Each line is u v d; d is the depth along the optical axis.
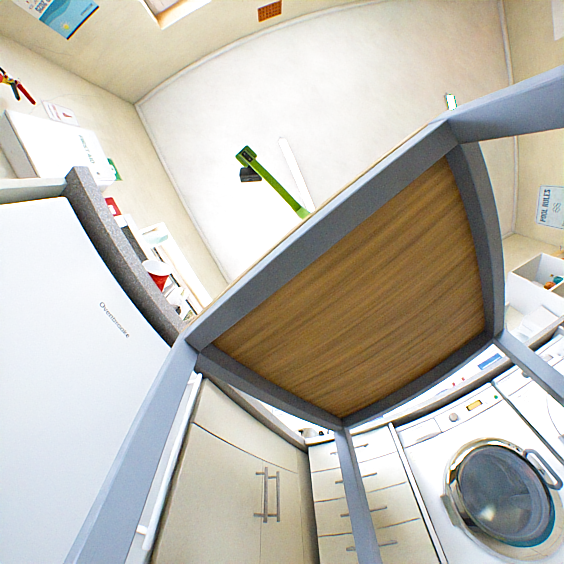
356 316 0.307
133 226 0.578
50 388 0.146
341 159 1.700
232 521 0.279
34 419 0.114
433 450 0.566
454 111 0.136
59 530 0.076
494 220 0.194
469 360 0.349
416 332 0.334
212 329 0.266
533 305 1.009
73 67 0.604
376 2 0.870
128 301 0.341
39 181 0.195
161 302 0.406
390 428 0.734
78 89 0.683
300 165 1.732
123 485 0.096
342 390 0.412
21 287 0.149
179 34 0.810
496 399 0.564
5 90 0.315
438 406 0.744
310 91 1.385
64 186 0.250
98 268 0.290
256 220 1.978
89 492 0.122
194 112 1.436
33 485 0.082
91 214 0.288
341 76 1.299
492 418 0.520
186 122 1.476
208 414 0.431
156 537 0.158
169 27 0.720
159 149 1.560
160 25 0.695
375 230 0.243
